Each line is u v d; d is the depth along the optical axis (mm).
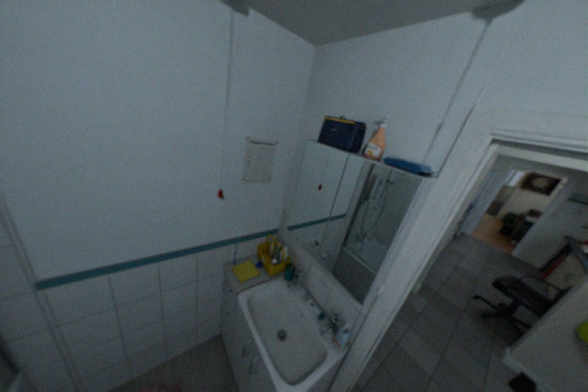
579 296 1595
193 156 947
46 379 963
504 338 2253
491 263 3905
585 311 1577
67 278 840
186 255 1144
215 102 907
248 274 1291
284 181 1378
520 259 4385
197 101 862
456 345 2036
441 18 626
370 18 715
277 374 834
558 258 3957
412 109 713
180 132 873
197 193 1036
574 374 1640
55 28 572
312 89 1135
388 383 1583
